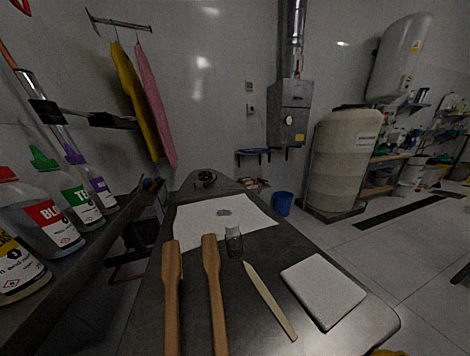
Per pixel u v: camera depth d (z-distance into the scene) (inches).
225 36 49.12
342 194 72.00
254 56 54.61
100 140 25.28
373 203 96.19
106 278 19.60
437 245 59.98
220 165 67.76
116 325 19.45
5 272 6.98
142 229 20.31
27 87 12.35
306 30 57.65
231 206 20.50
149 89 34.24
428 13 57.02
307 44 59.69
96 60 30.18
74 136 19.77
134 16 40.23
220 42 49.29
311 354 6.58
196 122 56.69
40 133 15.33
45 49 18.37
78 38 25.77
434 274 48.19
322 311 7.73
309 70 64.49
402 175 105.63
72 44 23.78
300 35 48.65
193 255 12.32
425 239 63.45
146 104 45.31
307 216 84.21
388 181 124.66
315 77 66.87
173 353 6.16
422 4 71.73
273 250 12.53
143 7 40.15
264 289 9.25
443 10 77.85
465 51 98.58
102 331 17.18
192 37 46.26
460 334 34.06
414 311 38.66
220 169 68.59
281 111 55.62
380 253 57.16
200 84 52.11
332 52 64.91
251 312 8.22
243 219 17.18
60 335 12.98
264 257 11.85
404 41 61.28
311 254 11.97
